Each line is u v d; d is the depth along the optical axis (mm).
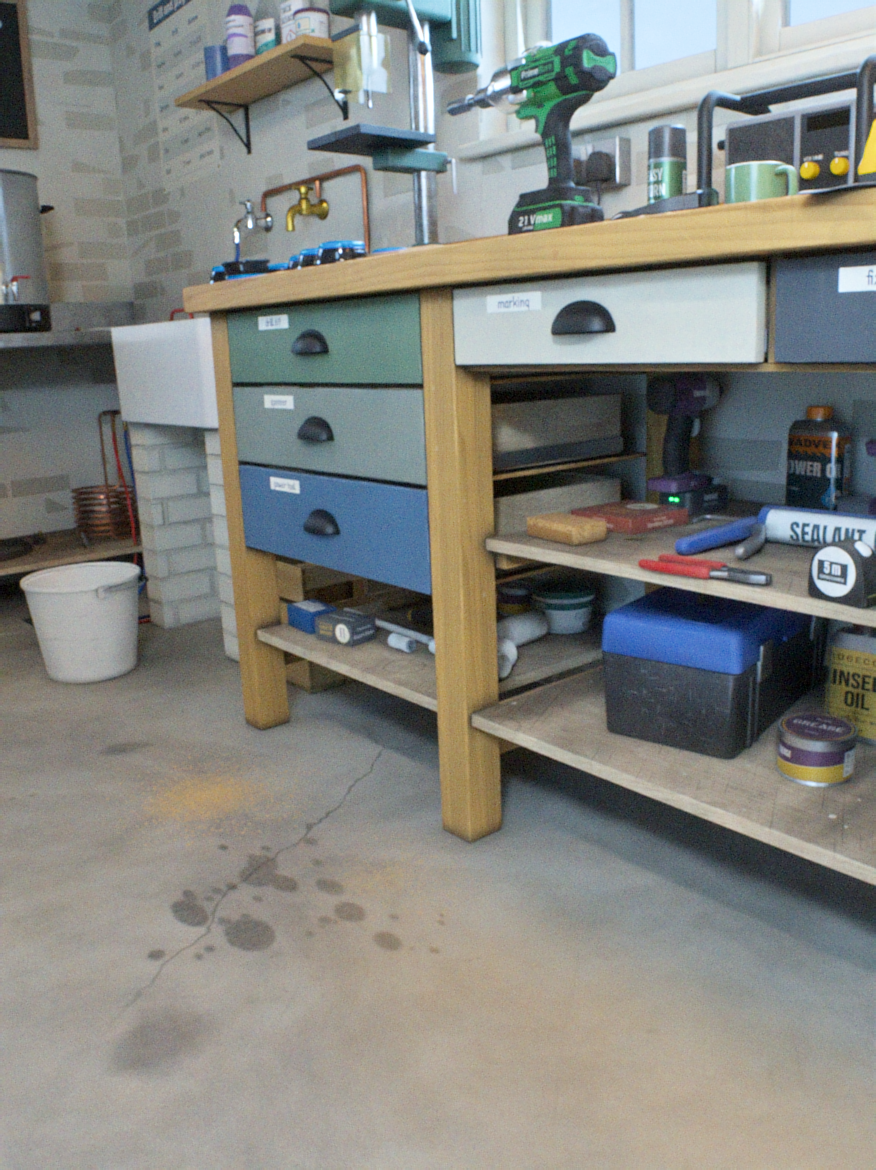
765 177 1246
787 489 1534
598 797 1678
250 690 2026
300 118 2573
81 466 3558
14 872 1483
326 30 2341
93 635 2320
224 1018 1140
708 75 1729
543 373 1727
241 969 1234
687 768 1269
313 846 1544
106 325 3518
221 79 2504
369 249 2430
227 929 1323
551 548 1362
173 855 1527
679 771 1262
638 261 1042
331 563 1695
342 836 1574
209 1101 1008
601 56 1192
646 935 1278
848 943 1236
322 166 2536
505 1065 1050
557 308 1194
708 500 1591
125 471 3671
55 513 3522
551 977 1199
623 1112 975
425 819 1622
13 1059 1072
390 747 1922
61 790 1769
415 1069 1049
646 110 1711
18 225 2768
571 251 1110
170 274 3312
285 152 2655
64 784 1794
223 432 1913
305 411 1672
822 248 912
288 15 2410
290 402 1703
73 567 2520
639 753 1322
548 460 1621
